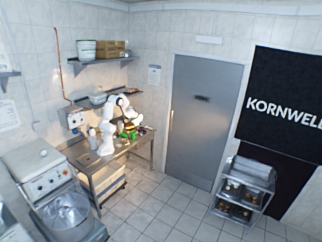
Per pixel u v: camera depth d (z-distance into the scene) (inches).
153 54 92.02
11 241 47.72
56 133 74.61
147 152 123.15
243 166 79.53
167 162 116.50
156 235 79.16
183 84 89.76
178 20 77.76
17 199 64.20
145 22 86.88
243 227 84.40
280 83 64.65
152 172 122.06
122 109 83.87
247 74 70.98
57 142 76.27
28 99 58.42
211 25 70.52
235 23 65.73
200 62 80.70
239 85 75.20
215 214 92.51
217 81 79.93
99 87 82.09
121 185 100.65
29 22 51.43
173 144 108.03
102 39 81.22
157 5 78.11
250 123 77.79
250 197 78.36
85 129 90.01
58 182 56.28
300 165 71.36
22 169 48.18
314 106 60.32
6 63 42.64
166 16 79.88
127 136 93.61
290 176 75.66
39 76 60.27
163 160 116.87
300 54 56.85
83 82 80.19
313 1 50.37
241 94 75.62
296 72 59.82
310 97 60.07
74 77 74.66
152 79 98.29
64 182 59.06
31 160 52.53
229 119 83.65
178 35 80.84
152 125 111.18
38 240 68.76
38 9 52.40
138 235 78.24
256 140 78.97
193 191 108.30
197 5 69.02
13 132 57.12
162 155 116.38
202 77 83.05
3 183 58.18
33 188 47.90
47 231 60.41
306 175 71.13
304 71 58.15
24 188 45.99
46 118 68.15
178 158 110.12
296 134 67.80
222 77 77.97
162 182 113.92
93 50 68.50
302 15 51.83
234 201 76.20
